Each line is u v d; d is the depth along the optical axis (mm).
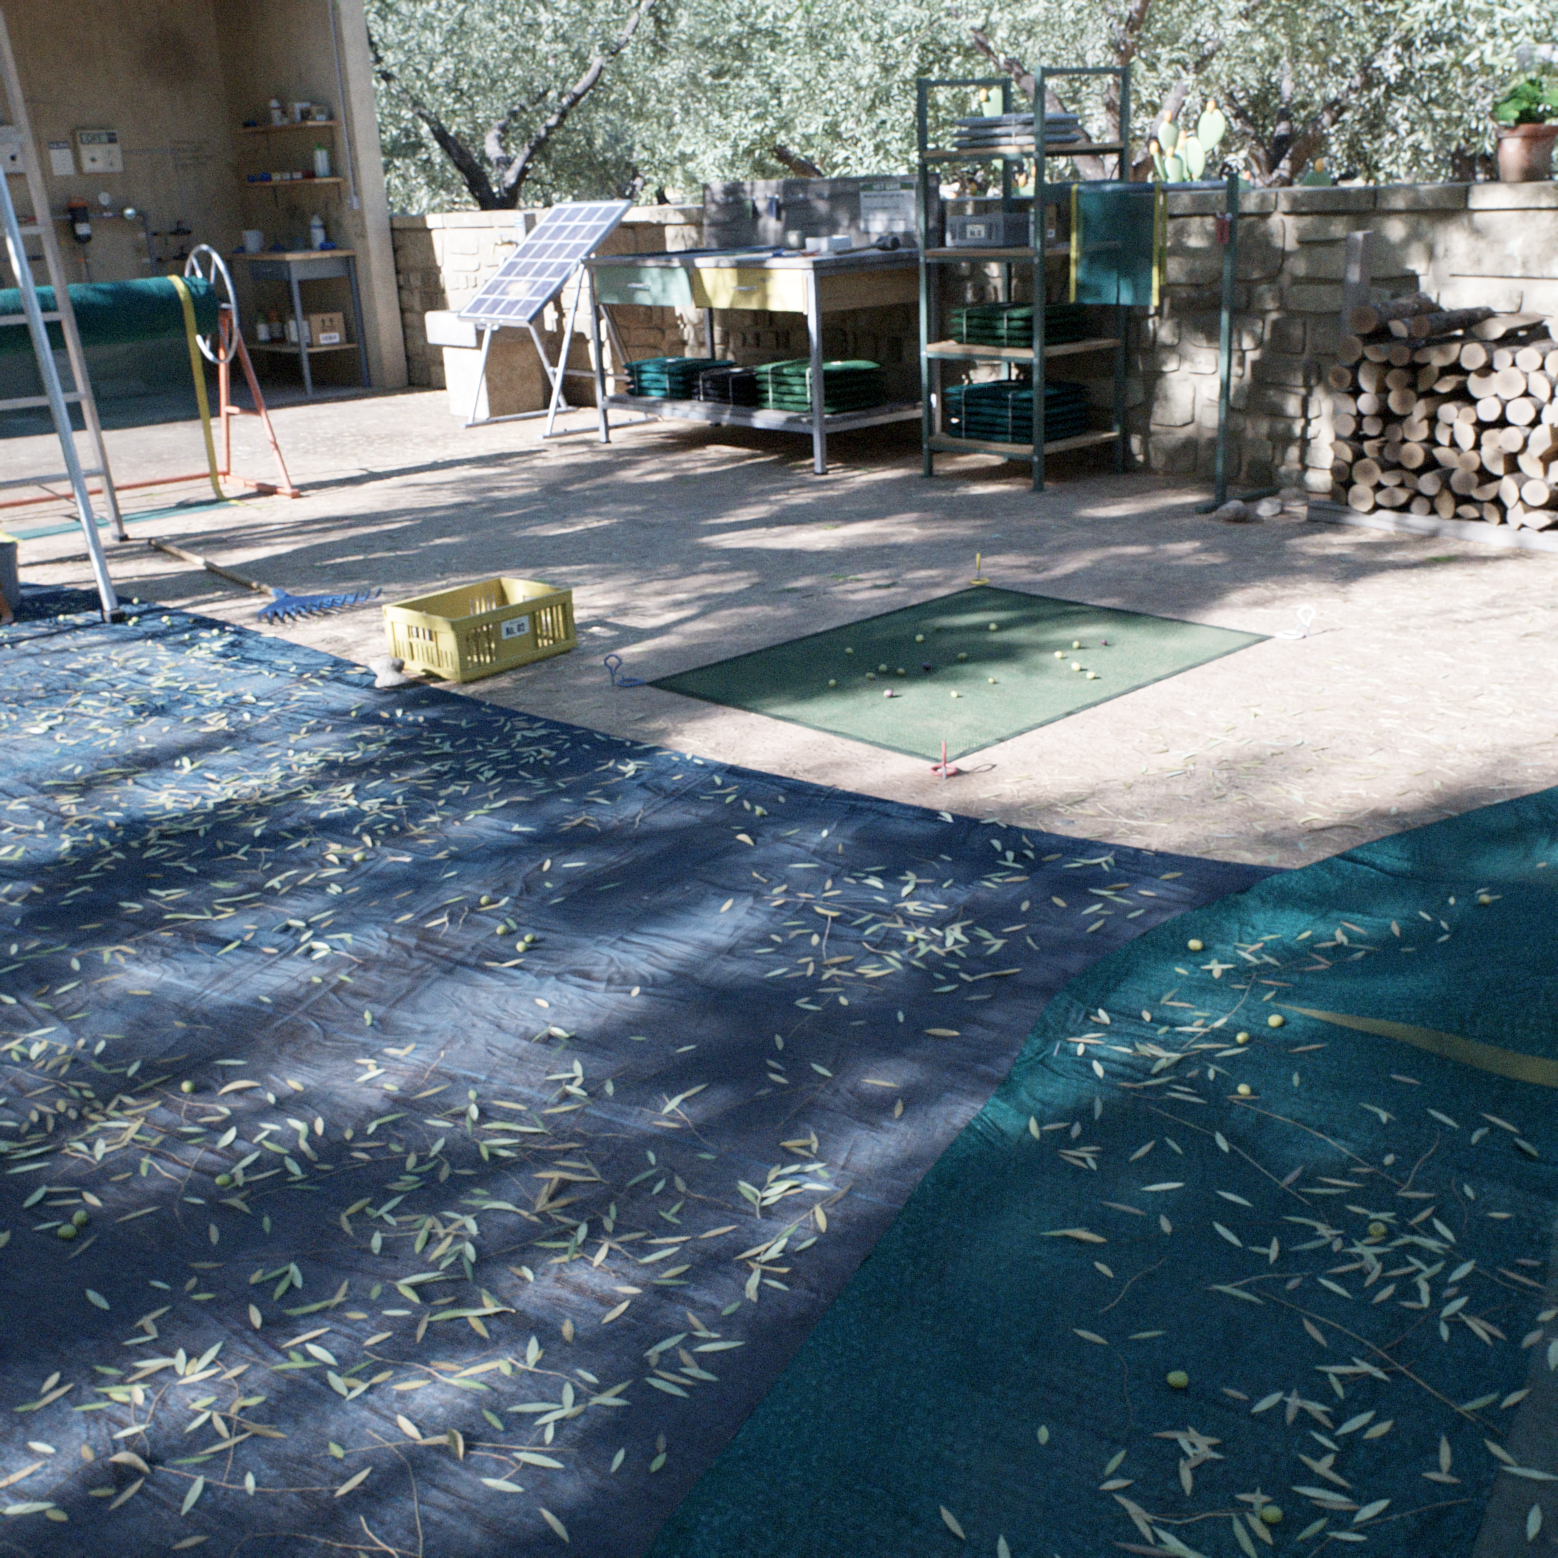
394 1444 1736
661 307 8888
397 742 3934
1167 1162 2147
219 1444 1742
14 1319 1962
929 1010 2569
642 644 4673
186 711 4256
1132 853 3092
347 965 2816
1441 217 5606
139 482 7426
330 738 3987
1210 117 9107
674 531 6133
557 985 2703
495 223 9843
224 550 6203
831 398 7167
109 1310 1963
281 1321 1929
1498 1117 2208
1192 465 6588
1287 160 21512
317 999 2696
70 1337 1920
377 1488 1678
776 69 23213
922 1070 2401
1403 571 5038
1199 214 6299
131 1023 2649
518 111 19465
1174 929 2747
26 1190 2218
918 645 4515
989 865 3073
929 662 4353
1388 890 2880
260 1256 2049
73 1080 2485
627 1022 2572
